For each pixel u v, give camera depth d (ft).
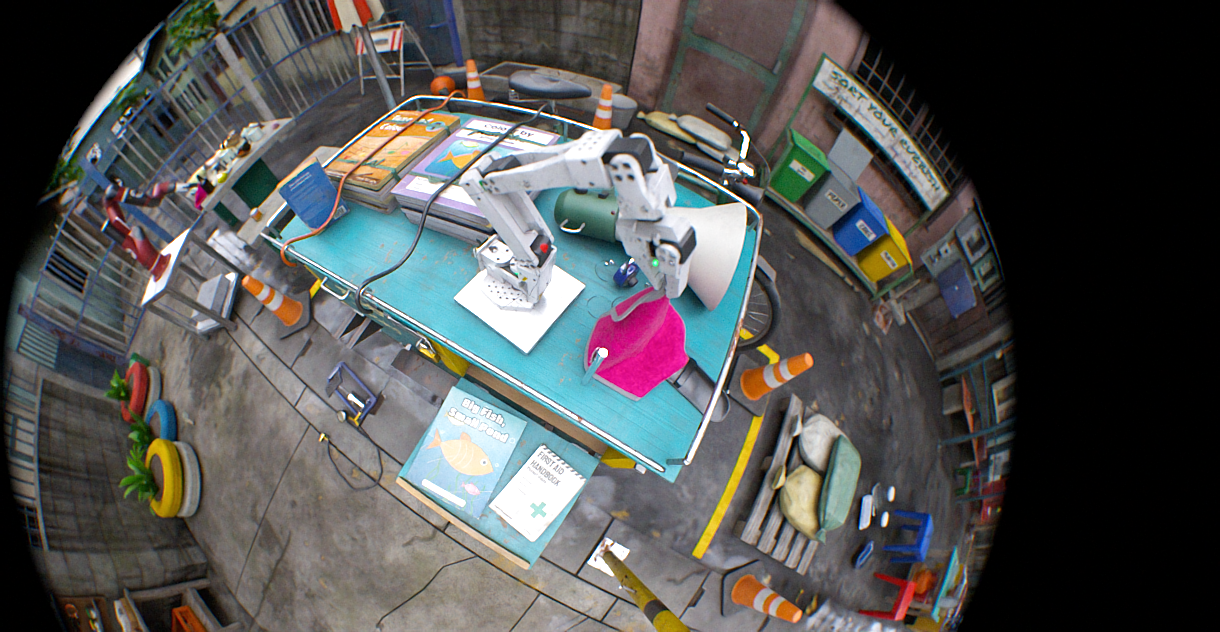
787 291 4.798
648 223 0.743
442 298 1.696
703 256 1.236
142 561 2.398
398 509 4.376
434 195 1.445
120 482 3.050
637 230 0.781
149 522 3.296
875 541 3.243
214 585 4.072
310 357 5.069
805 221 4.833
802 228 5.196
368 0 0.833
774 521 3.614
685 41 3.487
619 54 5.030
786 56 1.963
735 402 4.397
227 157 3.790
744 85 3.686
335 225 1.926
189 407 5.108
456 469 2.562
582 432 2.625
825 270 4.882
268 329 5.320
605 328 1.355
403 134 1.734
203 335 5.248
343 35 6.254
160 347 5.746
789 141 3.533
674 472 1.403
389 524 4.328
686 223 0.693
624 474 4.295
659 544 4.006
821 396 4.252
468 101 1.953
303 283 5.499
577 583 3.968
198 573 3.880
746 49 2.610
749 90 3.722
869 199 3.012
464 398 2.696
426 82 7.539
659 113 5.873
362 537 4.295
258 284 4.086
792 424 3.940
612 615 3.794
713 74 3.982
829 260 4.799
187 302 3.855
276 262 5.762
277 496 4.511
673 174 1.262
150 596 2.194
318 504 4.448
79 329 3.169
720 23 2.319
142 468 3.481
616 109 5.432
